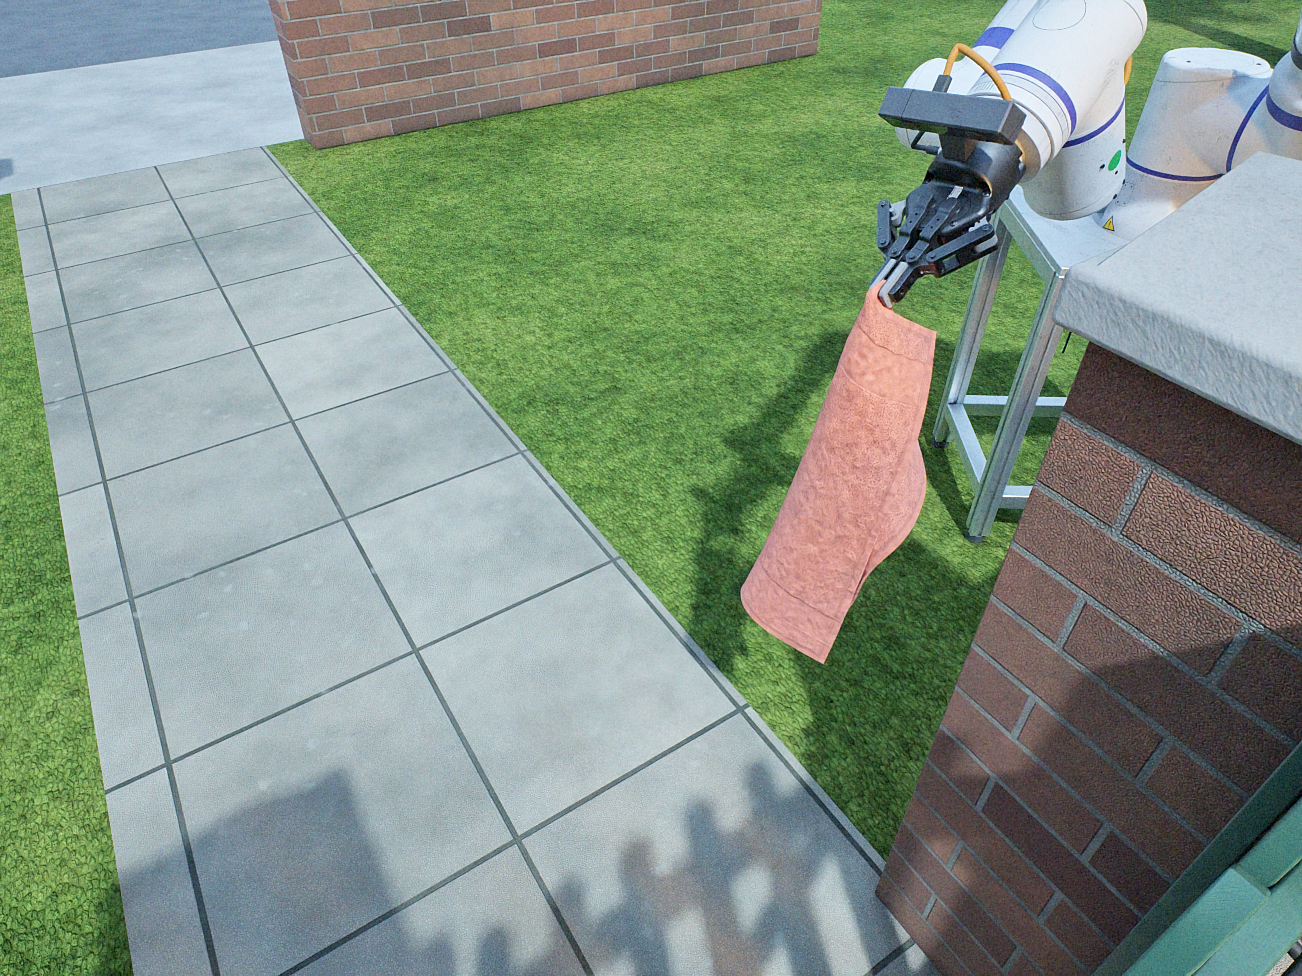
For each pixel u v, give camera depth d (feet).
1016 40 2.486
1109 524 2.271
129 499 6.501
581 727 4.924
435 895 4.193
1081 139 2.648
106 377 7.819
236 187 11.388
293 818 4.507
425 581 5.820
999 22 3.039
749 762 4.743
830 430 2.781
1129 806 2.565
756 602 3.406
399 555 6.015
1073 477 2.315
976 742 3.081
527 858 4.333
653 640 5.412
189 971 3.935
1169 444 2.046
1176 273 1.931
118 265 9.603
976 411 6.673
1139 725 2.424
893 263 2.513
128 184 11.499
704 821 4.478
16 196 11.199
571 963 3.950
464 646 5.386
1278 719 2.059
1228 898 1.262
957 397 6.611
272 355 8.095
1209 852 2.254
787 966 3.933
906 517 2.820
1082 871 2.845
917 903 3.856
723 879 4.244
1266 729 2.095
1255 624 2.023
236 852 4.367
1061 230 5.062
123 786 4.657
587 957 3.969
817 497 2.940
